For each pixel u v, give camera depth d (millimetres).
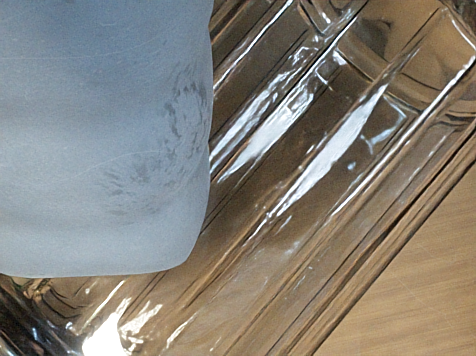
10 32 88
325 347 250
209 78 114
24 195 113
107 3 87
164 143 110
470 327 250
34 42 89
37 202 114
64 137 104
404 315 250
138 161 109
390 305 251
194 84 110
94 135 104
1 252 129
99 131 104
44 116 101
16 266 131
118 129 105
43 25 87
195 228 135
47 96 96
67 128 103
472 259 252
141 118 105
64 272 131
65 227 122
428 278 251
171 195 123
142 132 107
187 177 123
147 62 95
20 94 96
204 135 119
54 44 89
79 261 128
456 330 250
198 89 111
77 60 92
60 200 114
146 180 113
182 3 93
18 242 126
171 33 94
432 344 250
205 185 134
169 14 92
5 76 93
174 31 95
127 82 96
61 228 122
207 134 121
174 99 107
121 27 89
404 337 250
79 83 95
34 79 94
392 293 251
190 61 105
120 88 97
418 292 251
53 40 89
